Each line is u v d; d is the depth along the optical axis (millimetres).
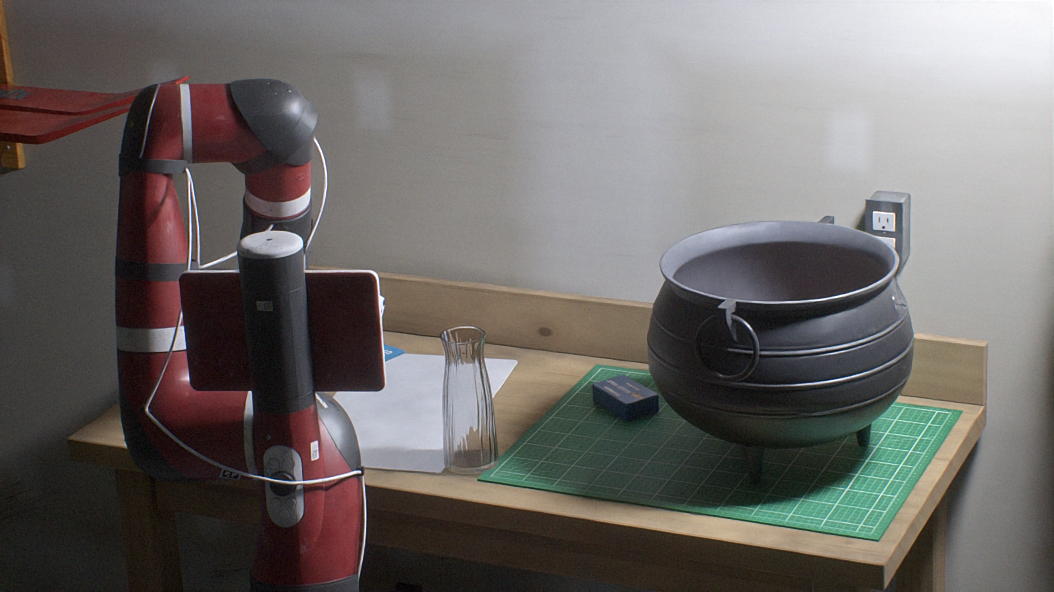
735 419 3219
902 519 3204
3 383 4390
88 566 4459
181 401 3025
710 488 3316
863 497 3266
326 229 3968
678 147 3640
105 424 3645
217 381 2981
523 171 3770
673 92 3611
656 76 3614
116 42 4016
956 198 3479
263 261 2852
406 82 3804
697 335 3197
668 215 3688
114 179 4119
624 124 3665
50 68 4094
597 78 3658
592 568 3344
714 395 3216
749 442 3262
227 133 3007
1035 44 3350
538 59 3689
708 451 3433
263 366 2906
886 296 3251
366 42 3810
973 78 3405
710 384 3214
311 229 3218
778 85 3535
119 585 4443
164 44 3976
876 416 3273
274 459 2942
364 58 3822
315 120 3053
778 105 3546
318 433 2966
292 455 2941
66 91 4041
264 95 3015
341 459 3008
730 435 3256
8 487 4475
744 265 3499
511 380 3727
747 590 3248
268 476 2955
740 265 3498
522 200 3789
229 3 3894
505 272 3849
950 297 3537
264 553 2999
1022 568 3642
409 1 3750
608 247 3752
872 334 3209
